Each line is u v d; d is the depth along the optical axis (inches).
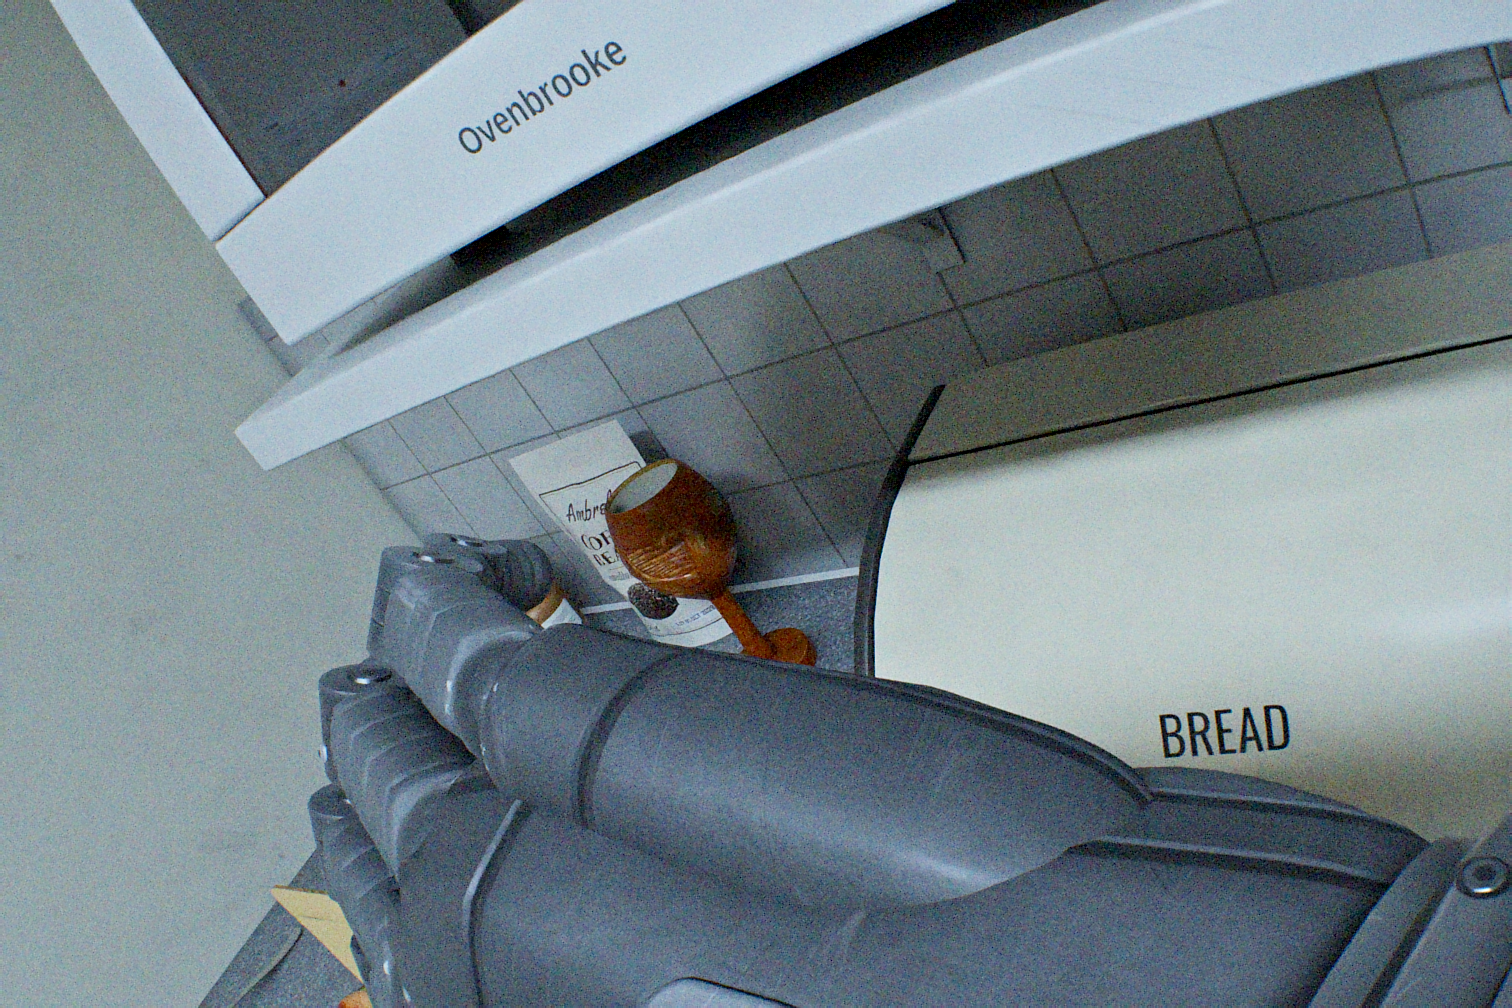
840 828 2.87
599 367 35.06
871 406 31.24
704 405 34.14
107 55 12.67
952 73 8.66
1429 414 16.12
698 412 34.45
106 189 37.87
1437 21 5.83
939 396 25.99
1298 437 17.77
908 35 11.58
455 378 13.00
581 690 3.37
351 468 45.04
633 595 36.83
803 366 31.38
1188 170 22.57
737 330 31.57
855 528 34.77
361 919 4.46
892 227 25.21
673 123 9.98
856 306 29.20
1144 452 19.96
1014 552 20.75
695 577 30.59
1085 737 19.11
